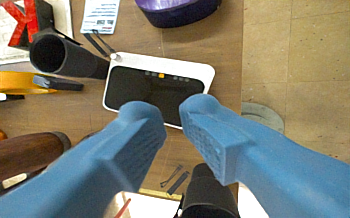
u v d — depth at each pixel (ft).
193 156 0.930
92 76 0.890
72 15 1.059
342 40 2.602
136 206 4.348
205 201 0.545
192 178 0.785
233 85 0.814
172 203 3.989
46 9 1.036
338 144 2.801
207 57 0.834
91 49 1.049
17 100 1.344
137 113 0.168
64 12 1.055
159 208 4.127
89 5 1.007
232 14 0.773
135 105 0.174
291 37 2.804
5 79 0.854
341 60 2.639
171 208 4.017
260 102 3.088
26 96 1.303
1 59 1.311
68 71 0.703
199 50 0.842
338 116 2.749
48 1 1.083
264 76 3.009
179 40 0.867
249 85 3.107
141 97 0.753
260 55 2.984
